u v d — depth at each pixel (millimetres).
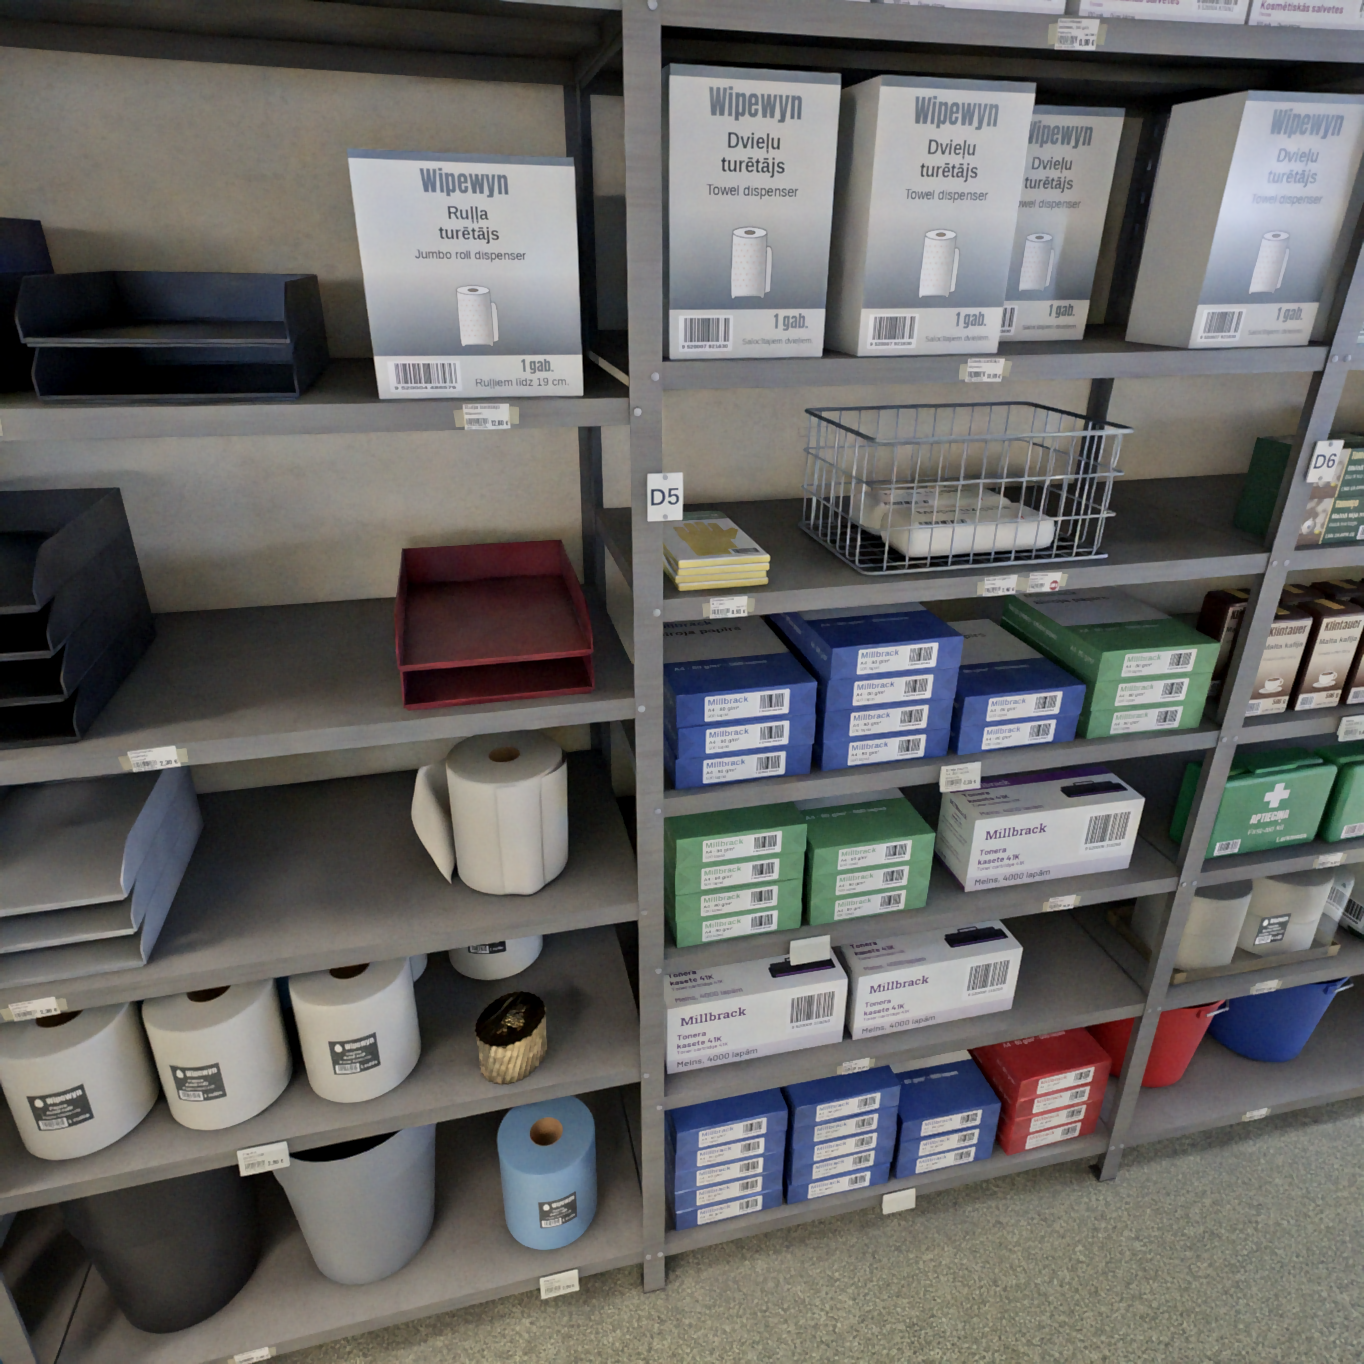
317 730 1177
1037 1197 1980
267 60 1288
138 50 1252
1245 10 1125
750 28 984
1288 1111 2192
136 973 1272
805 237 1108
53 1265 1720
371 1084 1480
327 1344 1708
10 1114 1470
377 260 1010
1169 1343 1729
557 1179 1670
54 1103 1350
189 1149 1412
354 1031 1429
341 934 1344
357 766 1745
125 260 1345
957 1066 1944
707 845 1429
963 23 1032
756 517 1608
